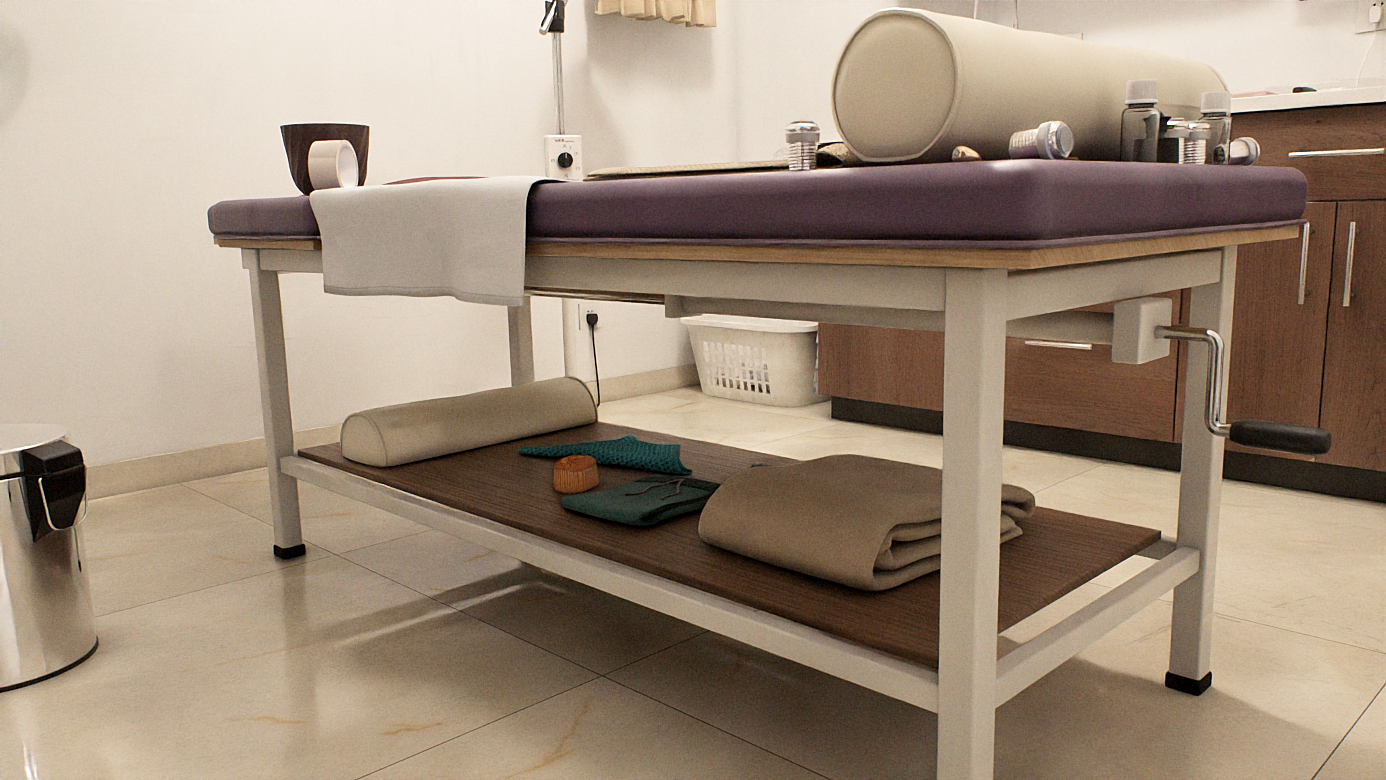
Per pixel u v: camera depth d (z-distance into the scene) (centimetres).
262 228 179.6
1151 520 214.8
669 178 110.6
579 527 146.8
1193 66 125.7
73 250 241.8
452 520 158.1
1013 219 82.3
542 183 131.7
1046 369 266.0
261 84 267.6
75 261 242.3
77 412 246.0
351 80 284.3
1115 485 241.4
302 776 124.3
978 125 93.8
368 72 287.5
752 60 381.5
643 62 356.0
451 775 123.7
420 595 182.2
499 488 168.4
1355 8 249.6
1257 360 230.8
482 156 315.6
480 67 311.9
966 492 93.5
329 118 281.1
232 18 260.9
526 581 187.9
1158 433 248.3
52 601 152.2
